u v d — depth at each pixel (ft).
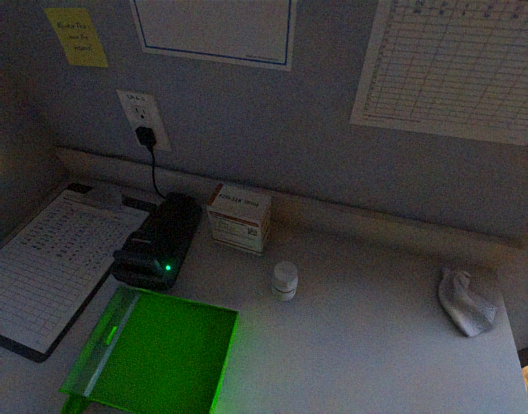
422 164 1.380
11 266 1.679
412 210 1.609
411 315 1.491
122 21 1.287
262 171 1.721
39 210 1.986
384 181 1.518
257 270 1.669
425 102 1.165
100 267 1.670
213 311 1.457
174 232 1.789
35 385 1.306
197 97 1.468
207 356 1.322
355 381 1.302
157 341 1.366
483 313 1.451
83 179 2.182
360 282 1.613
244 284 1.613
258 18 1.117
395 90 1.163
